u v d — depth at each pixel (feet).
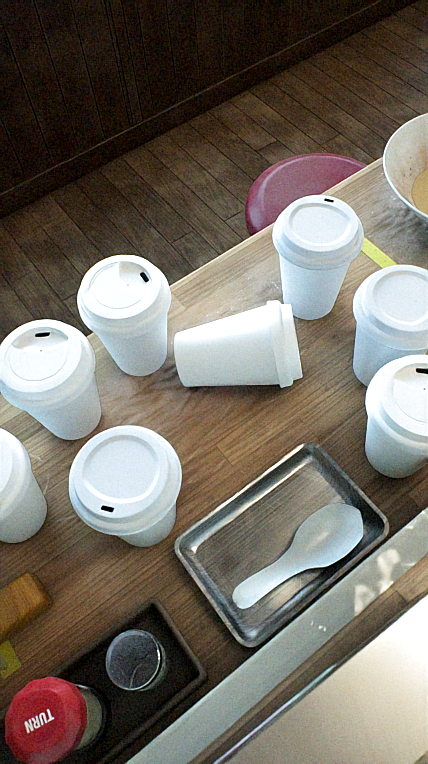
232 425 2.045
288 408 2.067
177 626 1.721
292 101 7.474
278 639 1.106
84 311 1.844
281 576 1.681
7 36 5.366
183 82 6.934
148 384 2.140
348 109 7.349
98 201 6.754
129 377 2.158
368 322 1.768
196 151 7.095
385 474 1.915
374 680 0.866
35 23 5.435
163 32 6.312
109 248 6.395
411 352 1.799
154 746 1.056
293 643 1.099
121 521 1.491
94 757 1.565
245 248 2.438
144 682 1.424
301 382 2.116
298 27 7.434
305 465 1.956
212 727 1.038
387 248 2.404
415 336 1.723
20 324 5.947
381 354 1.847
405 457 1.693
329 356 2.164
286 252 1.922
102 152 6.897
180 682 1.643
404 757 0.818
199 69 6.950
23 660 1.707
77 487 1.519
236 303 2.302
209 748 1.023
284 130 7.210
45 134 6.298
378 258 2.379
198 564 1.811
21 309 6.040
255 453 1.990
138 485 1.521
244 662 1.678
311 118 7.297
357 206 2.526
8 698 1.660
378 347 1.822
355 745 0.827
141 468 1.544
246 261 2.403
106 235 6.490
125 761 1.574
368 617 1.115
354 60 7.833
